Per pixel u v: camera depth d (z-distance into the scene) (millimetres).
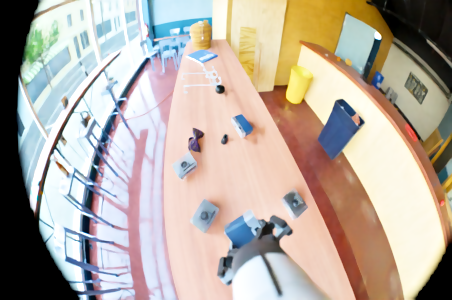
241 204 448
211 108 789
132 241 744
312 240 351
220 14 2468
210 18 4192
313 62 2482
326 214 1278
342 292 160
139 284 418
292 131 2231
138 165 1417
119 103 2070
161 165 1515
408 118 3466
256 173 545
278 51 2510
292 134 2184
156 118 2060
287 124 2335
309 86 2729
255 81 2750
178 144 589
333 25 2539
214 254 309
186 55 1303
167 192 426
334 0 2091
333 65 1905
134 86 2662
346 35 2627
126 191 1117
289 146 2006
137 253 676
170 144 581
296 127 2308
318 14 2281
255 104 861
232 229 206
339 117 1630
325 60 2162
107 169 1186
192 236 338
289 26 2339
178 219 368
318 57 2319
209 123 707
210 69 1136
